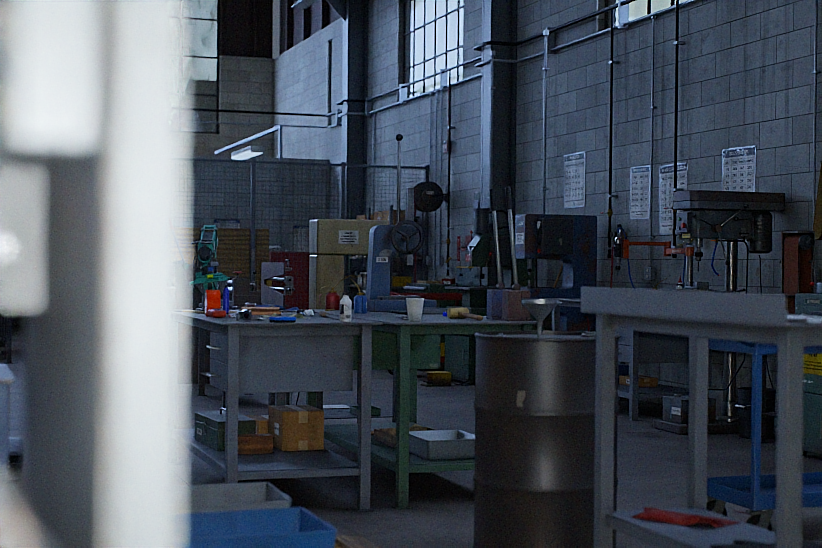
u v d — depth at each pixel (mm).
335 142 20660
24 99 817
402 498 6293
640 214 11568
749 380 9991
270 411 7002
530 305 5340
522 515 5129
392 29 18056
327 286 8261
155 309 826
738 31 10162
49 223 1231
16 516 817
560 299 11095
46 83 821
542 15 13510
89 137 830
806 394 8111
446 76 16053
